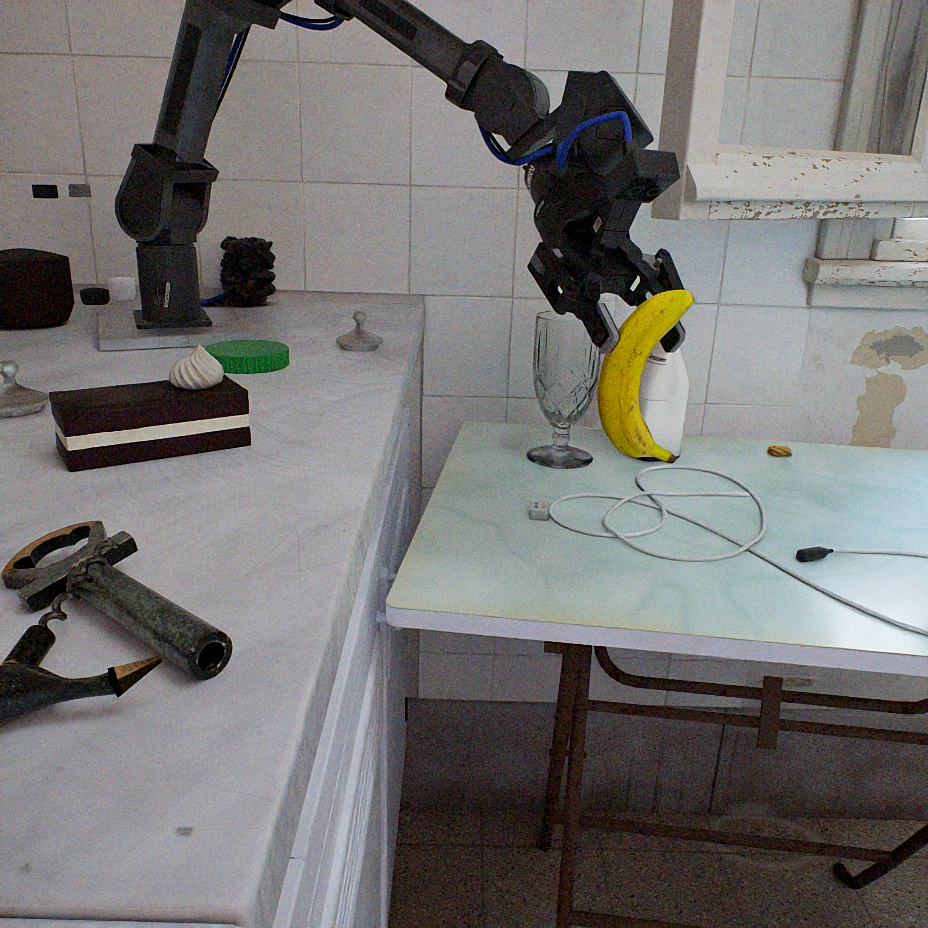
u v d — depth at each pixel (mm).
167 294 906
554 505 929
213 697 311
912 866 1423
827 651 670
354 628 653
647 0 1080
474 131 1135
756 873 1399
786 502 964
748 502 960
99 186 1163
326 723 541
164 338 874
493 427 1210
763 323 1223
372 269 1199
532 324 1225
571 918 1046
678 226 1177
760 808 1516
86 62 1109
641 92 1118
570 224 713
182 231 907
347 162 1150
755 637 678
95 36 1098
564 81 1113
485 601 721
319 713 334
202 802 260
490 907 1319
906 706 987
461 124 1132
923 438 1290
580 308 671
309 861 449
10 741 284
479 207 1169
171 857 239
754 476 1044
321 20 854
